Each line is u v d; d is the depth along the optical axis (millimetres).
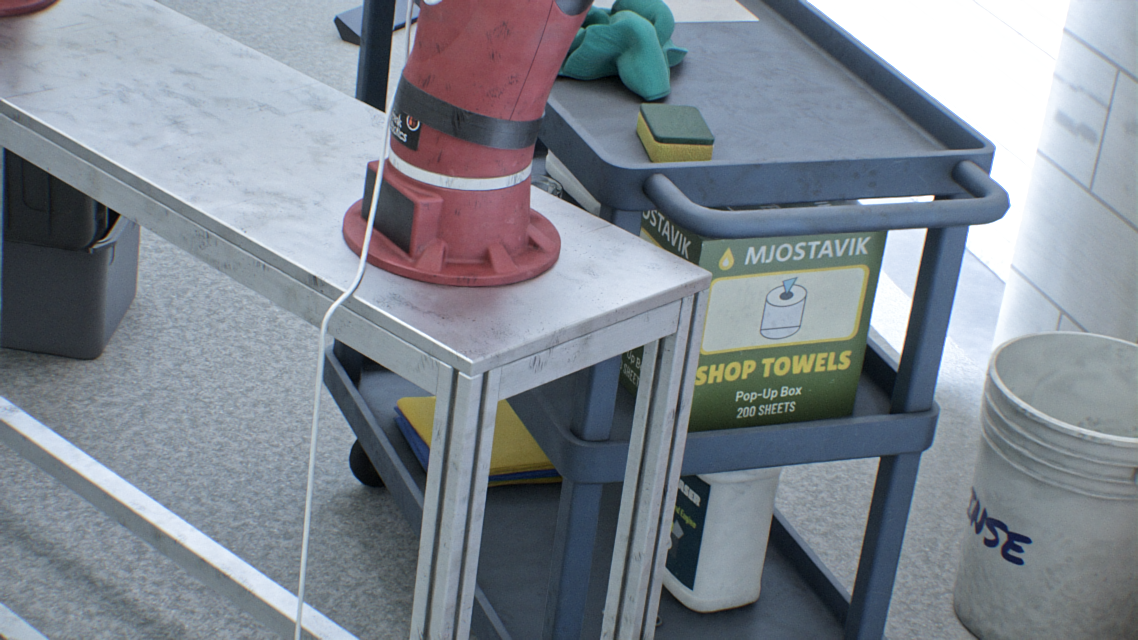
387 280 2208
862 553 2808
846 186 2505
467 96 2173
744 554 2909
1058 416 3350
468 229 2228
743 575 2925
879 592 2808
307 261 2223
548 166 3261
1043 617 3180
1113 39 3597
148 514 3028
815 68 2842
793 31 2953
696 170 2426
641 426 2372
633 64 2668
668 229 2617
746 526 2890
